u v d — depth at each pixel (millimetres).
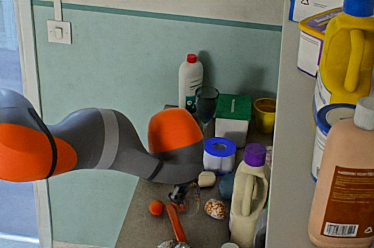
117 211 2758
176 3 2200
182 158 1462
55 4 2266
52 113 2534
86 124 1354
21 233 3107
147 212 1912
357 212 973
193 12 2208
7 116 1270
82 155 1343
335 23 1232
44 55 2396
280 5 2144
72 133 1323
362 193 953
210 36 2246
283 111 1365
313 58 1463
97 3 2247
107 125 1379
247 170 1717
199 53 2289
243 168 1725
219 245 1809
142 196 1972
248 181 1704
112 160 1398
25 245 3042
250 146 1716
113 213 2768
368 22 1189
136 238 1818
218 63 2298
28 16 2299
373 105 902
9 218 3192
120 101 2452
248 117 2139
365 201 962
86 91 2452
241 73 2305
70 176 2694
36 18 2318
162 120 1475
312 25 1453
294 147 1256
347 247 1013
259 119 2257
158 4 2213
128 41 2308
